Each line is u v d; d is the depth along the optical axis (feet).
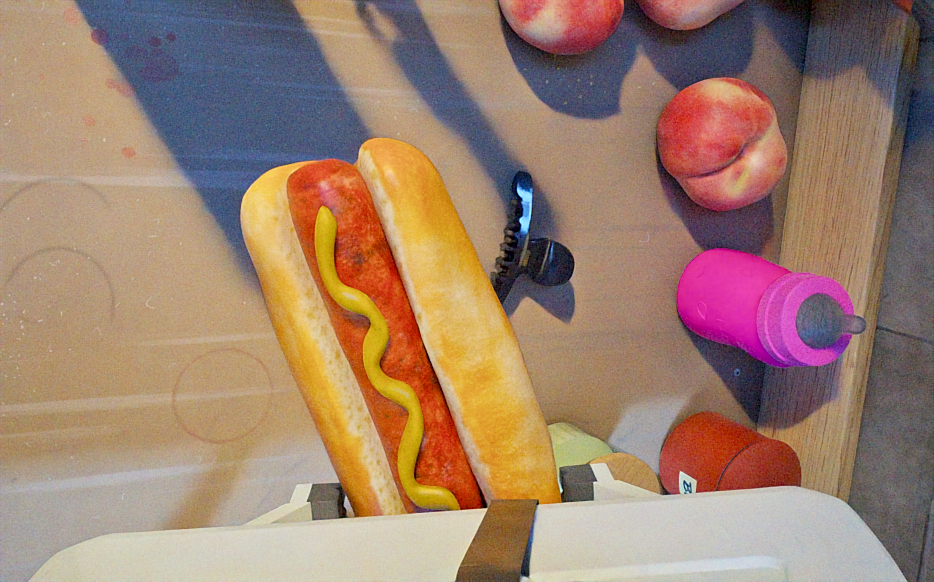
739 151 1.962
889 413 2.201
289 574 0.668
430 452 0.827
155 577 0.675
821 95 2.272
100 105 1.635
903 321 2.157
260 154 1.778
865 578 0.606
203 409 1.835
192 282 1.773
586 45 1.806
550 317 2.149
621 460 1.969
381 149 0.751
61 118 1.612
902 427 2.168
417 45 1.869
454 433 0.847
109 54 1.624
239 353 1.843
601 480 0.874
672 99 2.075
